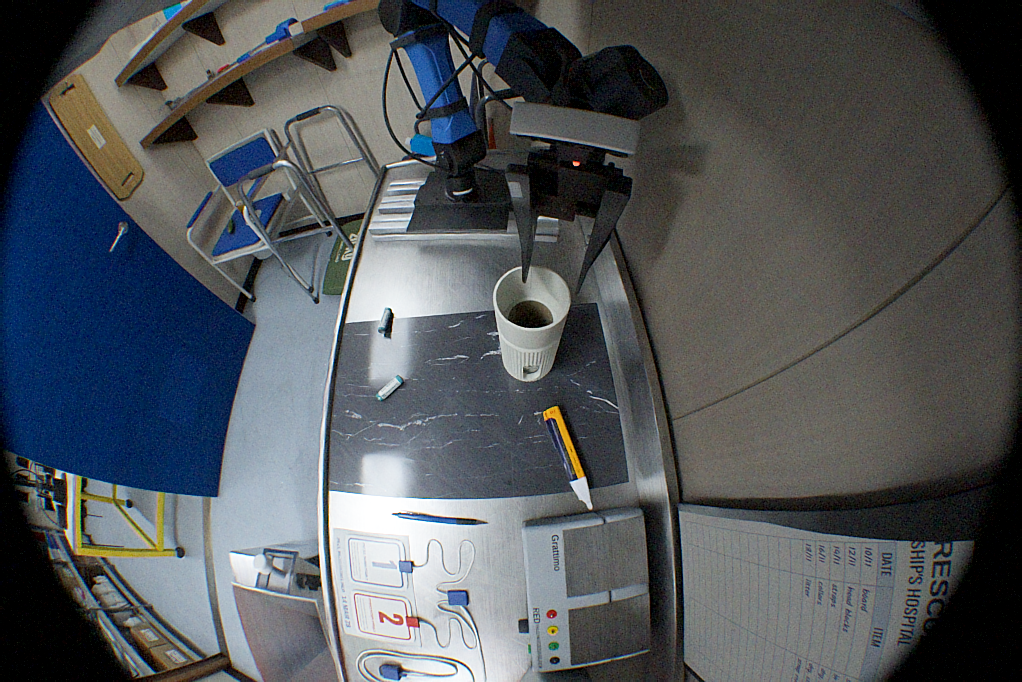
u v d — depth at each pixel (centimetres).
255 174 76.4
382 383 45.3
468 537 34.7
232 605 66.8
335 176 143.5
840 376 10.3
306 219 156.3
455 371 46.0
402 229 56.6
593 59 19.4
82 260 33.4
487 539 34.6
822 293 11.7
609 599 25.3
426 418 42.7
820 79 7.3
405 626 27.3
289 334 141.1
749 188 16.7
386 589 30.3
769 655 7.1
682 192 26.1
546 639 23.1
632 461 38.7
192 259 106.9
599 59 19.1
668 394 33.2
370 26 77.1
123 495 78.9
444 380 45.4
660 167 29.3
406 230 54.7
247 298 154.7
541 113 17.7
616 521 30.1
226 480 101.4
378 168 144.8
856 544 5.7
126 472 46.1
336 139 123.2
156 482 60.6
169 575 62.6
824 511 8.7
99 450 35.4
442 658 24.8
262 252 132.5
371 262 57.4
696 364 27.0
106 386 45.2
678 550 24.5
